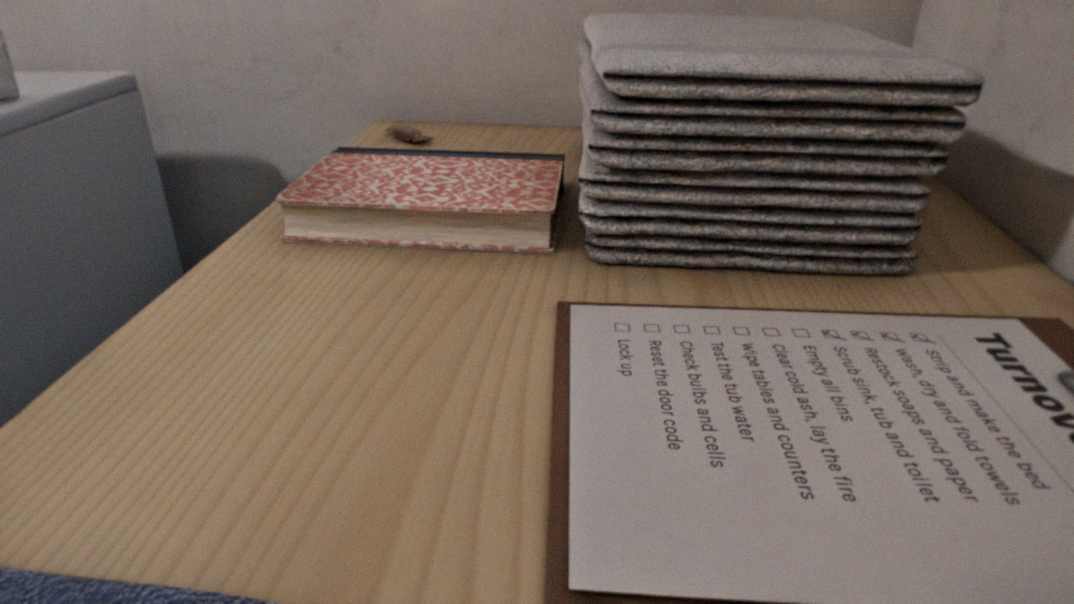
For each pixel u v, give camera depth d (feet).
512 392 1.182
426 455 1.039
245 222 3.168
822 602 0.792
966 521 0.904
